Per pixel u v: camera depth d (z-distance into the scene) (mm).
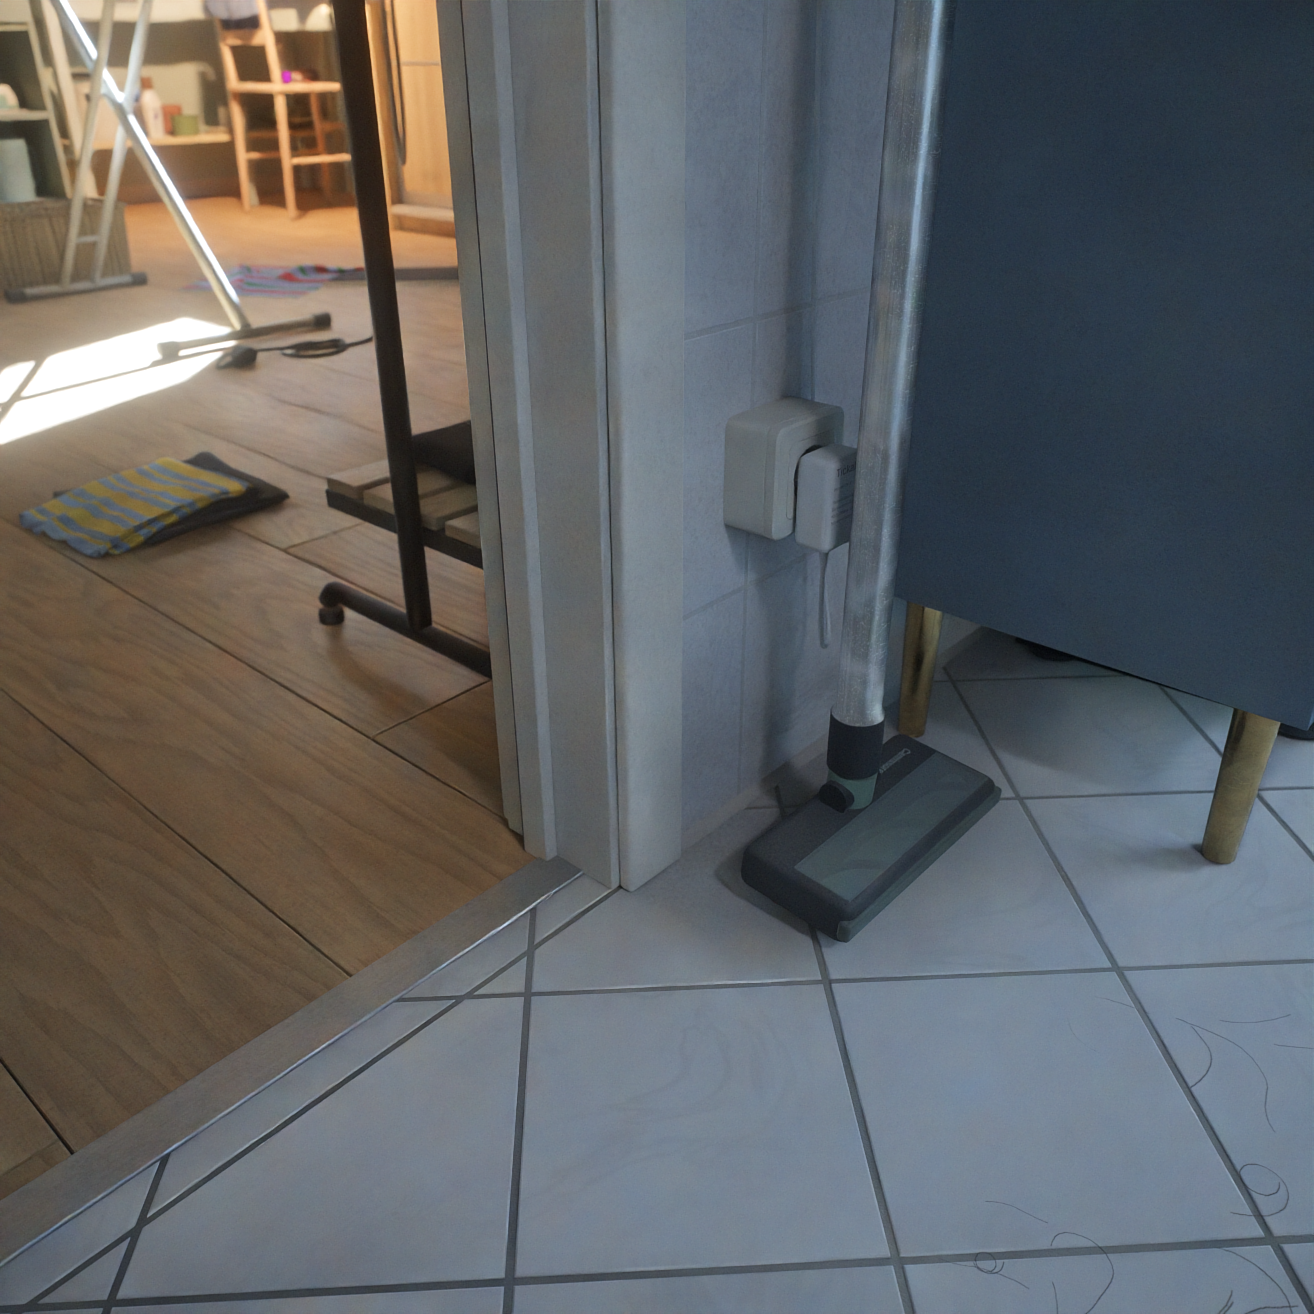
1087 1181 645
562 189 649
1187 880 876
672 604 787
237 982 785
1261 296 708
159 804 971
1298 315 698
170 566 1416
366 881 880
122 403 2067
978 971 792
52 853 912
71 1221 626
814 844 834
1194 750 1037
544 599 796
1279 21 652
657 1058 725
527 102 643
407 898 862
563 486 740
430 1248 611
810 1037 739
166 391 2138
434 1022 752
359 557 1439
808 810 867
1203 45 681
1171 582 810
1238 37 668
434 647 1133
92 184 4266
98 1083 709
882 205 677
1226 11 668
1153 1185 643
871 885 802
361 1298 587
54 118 4065
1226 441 752
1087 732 1065
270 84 4147
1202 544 786
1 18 3839
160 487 1585
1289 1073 712
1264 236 695
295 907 854
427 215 3821
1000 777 1000
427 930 825
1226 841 882
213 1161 659
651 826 855
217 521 1536
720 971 793
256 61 4910
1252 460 745
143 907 854
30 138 4212
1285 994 771
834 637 1005
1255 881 875
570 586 771
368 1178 649
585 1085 706
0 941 823
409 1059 725
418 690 1140
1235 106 682
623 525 725
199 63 4739
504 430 741
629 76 611
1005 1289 589
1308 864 893
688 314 727
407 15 3621
